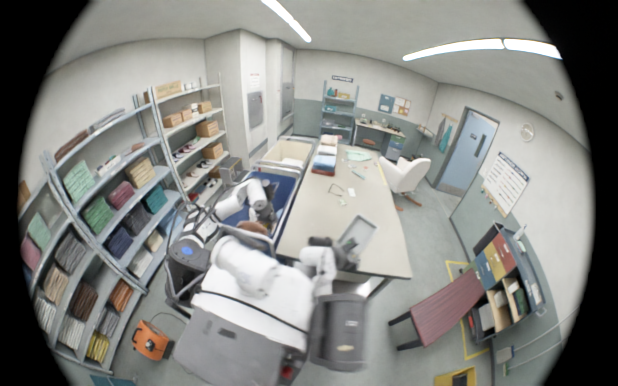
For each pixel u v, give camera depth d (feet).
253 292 0.689
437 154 10.088
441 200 9.638
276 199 5.726
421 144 12.715
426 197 9.671
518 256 2.106
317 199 4.120
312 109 13.638
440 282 5.156
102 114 1.944
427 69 6.946
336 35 5.918
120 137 2.995
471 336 3.133
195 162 7.561
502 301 2.397
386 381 2.849
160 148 5.072
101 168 2.164
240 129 8.174
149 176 4.133
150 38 2.298
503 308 2.418
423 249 6.455
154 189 4.547
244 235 0.908
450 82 7.018
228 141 8.199
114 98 2.188
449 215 8.456
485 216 5.072
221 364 0.590
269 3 2.570
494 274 3.027
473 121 6.514
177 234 5.604
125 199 3.220
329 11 3.299
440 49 3.093
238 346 0.689
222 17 3.148
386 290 5.097
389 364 3.233
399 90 10.664
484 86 3.718
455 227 7.416
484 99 4.479
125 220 3.348
